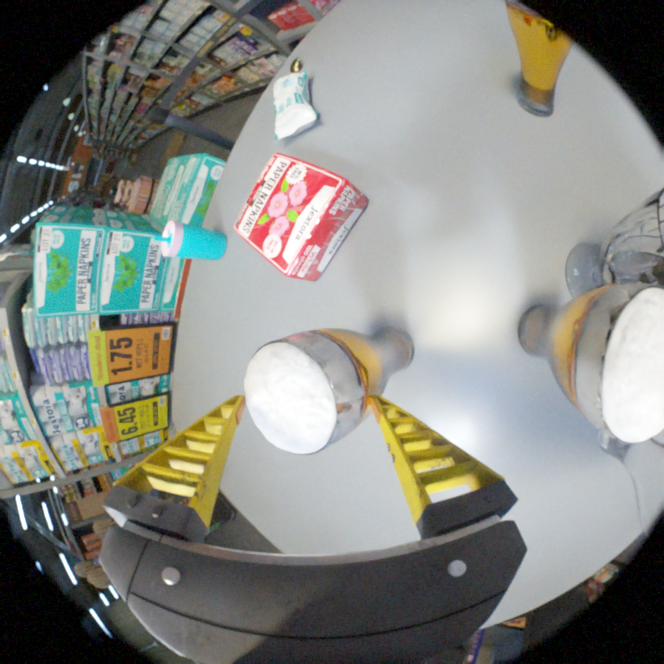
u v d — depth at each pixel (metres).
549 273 0.207
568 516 0.170
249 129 0.453
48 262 0.331
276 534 0.519
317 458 0.408
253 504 0.550
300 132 0.370
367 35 0.259
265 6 0.441
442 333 0.287
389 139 0.291
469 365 0.271
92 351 0.656
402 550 0.053
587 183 0.150
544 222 0.201
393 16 0.211
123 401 0.877
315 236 0.293
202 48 0.405
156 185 1.388
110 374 0.767
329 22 0.295
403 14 0.198
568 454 0.191
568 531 0.162
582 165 0.146
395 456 0.103
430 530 0.060
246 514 0.584
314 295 0.382
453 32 0.169
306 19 0.507
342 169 0.337
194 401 0.643
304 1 0.343
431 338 0.295
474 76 0.192
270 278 0.430
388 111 0.282
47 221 0.285
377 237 0.321
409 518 0.319
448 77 0.216
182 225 0.396
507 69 0.155
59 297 0.403
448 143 0.248
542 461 0.213
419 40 0.212
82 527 0.996
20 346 0.412
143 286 0.665
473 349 0.267
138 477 0.067
